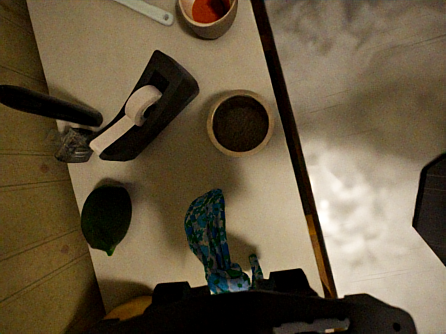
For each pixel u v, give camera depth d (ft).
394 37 1.011
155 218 1.105
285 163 1.006
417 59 1.001
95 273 1.169
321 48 1.056
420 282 1.036
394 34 1.010
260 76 1.006
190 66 1.050
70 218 1.167
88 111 1.024
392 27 1.010
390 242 1.048
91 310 1.151
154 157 1.093
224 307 0.303
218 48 1.028
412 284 1.042
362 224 1.062
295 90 1.081
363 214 1.060
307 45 1.065
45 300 0.939
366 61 1.031
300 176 2.731
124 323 0.306
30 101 0.747
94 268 1.167
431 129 1.005
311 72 1.067
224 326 0.297
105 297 1.164
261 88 1.008
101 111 1.124
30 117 1.083
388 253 1.051
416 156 1.018
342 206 1.072
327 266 1.162
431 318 1.036
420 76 1.002
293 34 1.072
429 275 1.030
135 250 1.128
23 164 0.992
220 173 1.050
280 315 0.295
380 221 1.050
